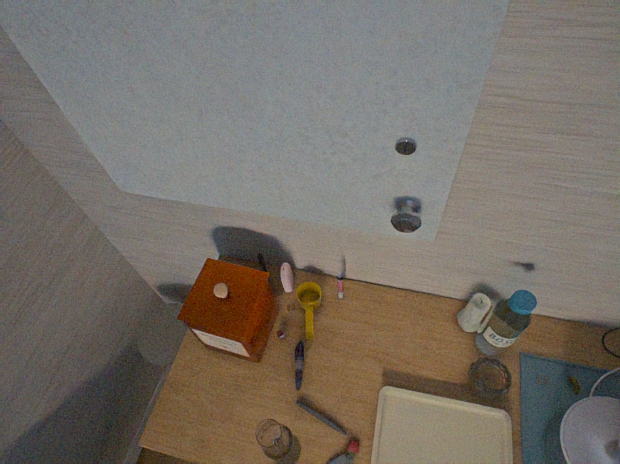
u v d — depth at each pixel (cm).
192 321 86.0
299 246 103.7
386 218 50.0
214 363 100.8
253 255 114.4
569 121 56.4
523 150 62.3
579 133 57.6
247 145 45.5
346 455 86.5
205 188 54.7
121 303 142.9
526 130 59.3
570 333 97.2
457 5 28.2
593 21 45.8
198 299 88.8
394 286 108.3
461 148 38.3
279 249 107.7
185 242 118.6
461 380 93.5
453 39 30.2
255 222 99.5
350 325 103.1
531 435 86.1
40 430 116.9
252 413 93.5
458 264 92.1
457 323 100.9
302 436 90.0
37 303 108.6
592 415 77.8
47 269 109.9
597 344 95.3
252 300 87.5
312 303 101.8
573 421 77.4
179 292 155.8
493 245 83.2
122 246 133.0
